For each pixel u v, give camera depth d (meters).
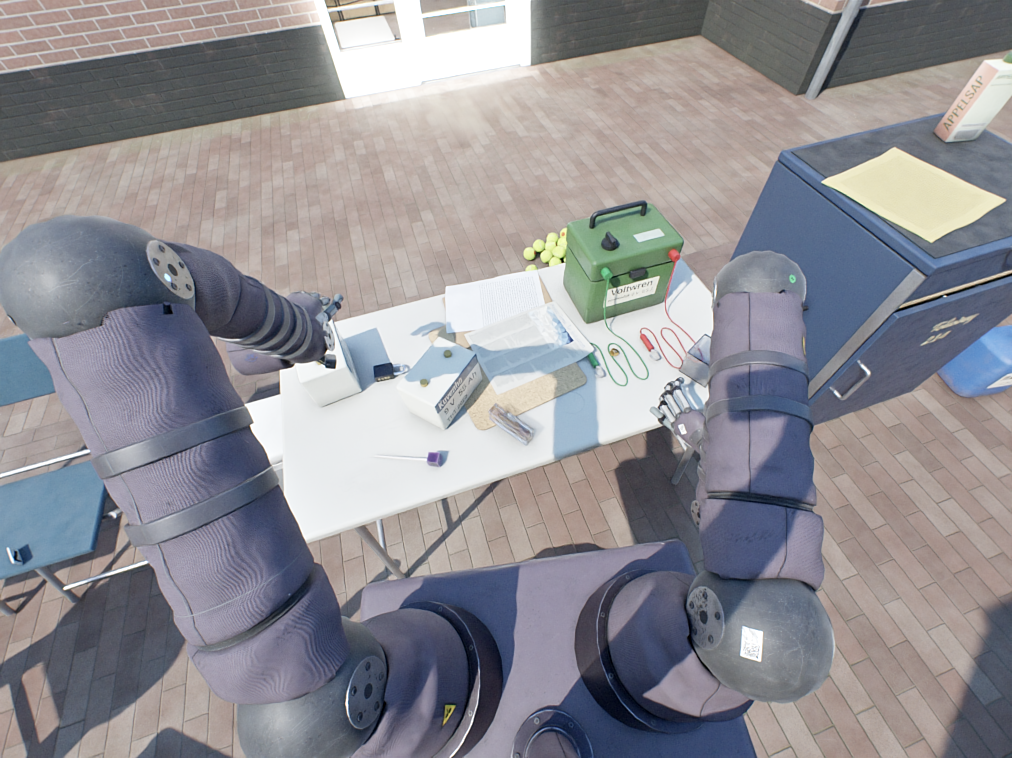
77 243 0.263
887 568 1.489
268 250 2.557
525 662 0.526
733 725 0.486
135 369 0.275
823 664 0.340
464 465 0.970
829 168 1.202
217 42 3.107
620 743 0.481
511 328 1.179
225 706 1.336
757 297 0.467
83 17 2.814
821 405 1.471
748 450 0.403
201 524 0.288
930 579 1.466
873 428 1.785
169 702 1.346
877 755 1.222
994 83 1.129
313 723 0.322
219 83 3.285
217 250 2.573
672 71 3.713
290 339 0.543
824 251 1.226
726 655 0.354
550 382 1.081
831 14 2.986
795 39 3.273
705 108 3.333
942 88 3.383
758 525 0.370
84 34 2.873
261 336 0.484
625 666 0.452
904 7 3.111
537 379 1.088
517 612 0.556
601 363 1.115
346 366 1.000
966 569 1.479
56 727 1.321
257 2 3.014
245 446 0.320
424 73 3.707
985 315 1.287
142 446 0.276
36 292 0.257
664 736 0.483
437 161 3.039
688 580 0.478
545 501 1.660
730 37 3.817
